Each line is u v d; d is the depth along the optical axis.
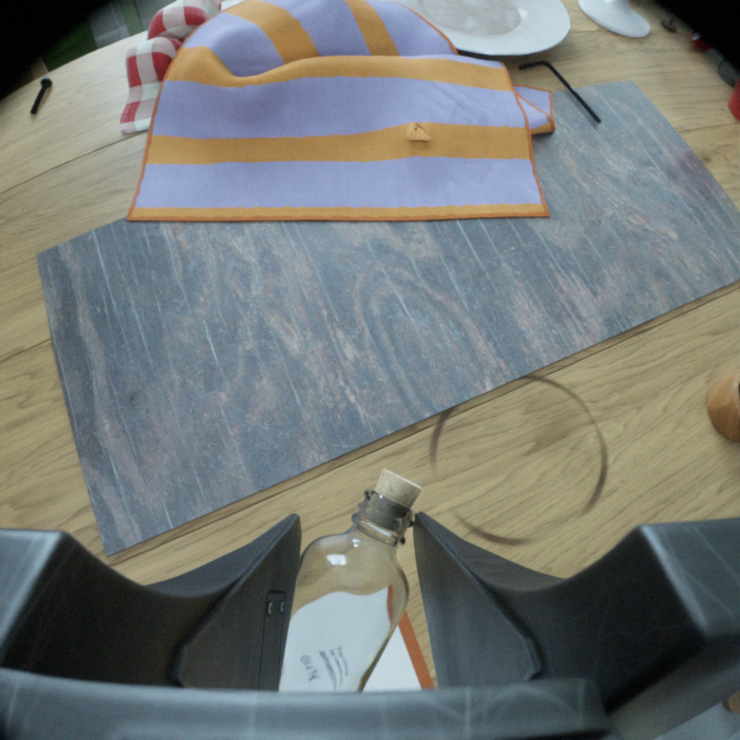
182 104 0.311
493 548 0.255
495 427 0.275
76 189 0.307
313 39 0.307
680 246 0.322
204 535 0.248
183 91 0.306
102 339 0.273
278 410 0.267
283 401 0.269
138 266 0.289
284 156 0.319
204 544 0.246
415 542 0.143
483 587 0.075
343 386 0.274
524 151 0.330
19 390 0.263
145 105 0.331
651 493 0.270
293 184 0.312
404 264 0.300
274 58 0.307
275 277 0.292
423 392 0.276
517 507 0.263
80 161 0.314
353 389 0.274
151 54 0.312
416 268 0.300
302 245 0.300
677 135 0.358
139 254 0.291
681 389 0.291
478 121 0.325
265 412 0.267
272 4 0.300
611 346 0.297
